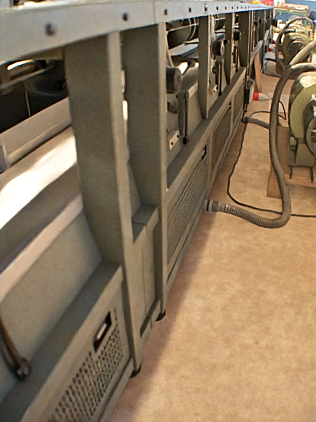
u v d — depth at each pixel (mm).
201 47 1267
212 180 1665
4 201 687
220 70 1634
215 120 1478
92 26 389
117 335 758
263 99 2530
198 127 1340
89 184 622
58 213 587
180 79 862
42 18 301
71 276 619
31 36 294
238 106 2317
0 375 447
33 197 672
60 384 530
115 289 690
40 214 600
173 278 1184
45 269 557
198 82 1346
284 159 1757
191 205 1294
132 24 490
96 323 638
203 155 1401
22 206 646
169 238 1059
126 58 704
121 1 443
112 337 730
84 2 361
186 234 1292
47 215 591
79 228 648
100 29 408
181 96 1097
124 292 745
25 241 524
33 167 835
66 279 606
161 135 776
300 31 4146
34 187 717
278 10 9152
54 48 505
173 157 1105
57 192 668
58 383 512
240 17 2268
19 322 494
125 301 760
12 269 483
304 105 1651
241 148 2196
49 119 1160
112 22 432
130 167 839
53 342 540
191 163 1157
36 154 927
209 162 1518
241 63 2448
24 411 432
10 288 483
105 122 546
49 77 1101
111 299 692
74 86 530
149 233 844
